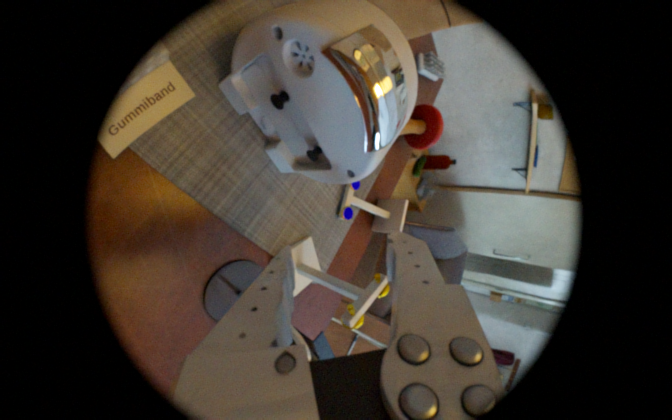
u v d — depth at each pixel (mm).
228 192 142
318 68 84
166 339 121
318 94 94
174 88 104
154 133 105
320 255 216
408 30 178
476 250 2107
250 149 149
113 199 96
